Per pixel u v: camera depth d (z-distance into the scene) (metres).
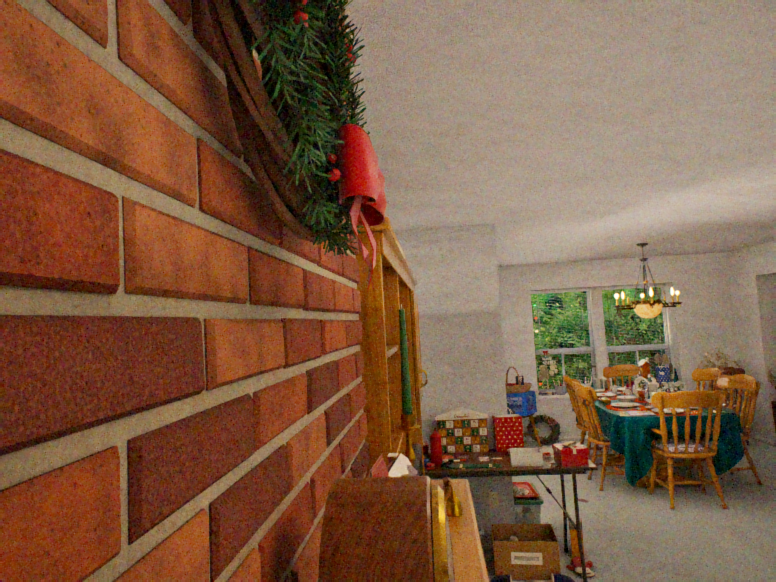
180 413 0.379
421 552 0.488
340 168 0.514
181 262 0.381
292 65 0.423
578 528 3.747
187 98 0.405
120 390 0.298
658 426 5.155
